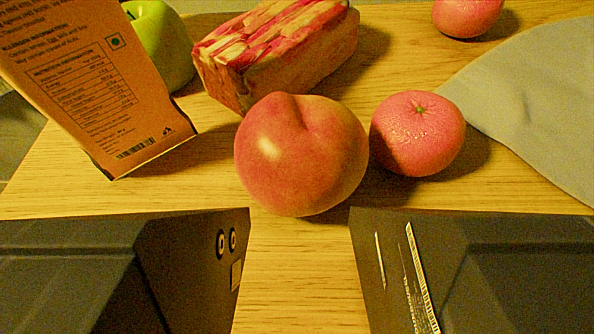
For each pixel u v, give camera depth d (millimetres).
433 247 50
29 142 905
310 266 192
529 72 270
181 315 56
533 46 292
